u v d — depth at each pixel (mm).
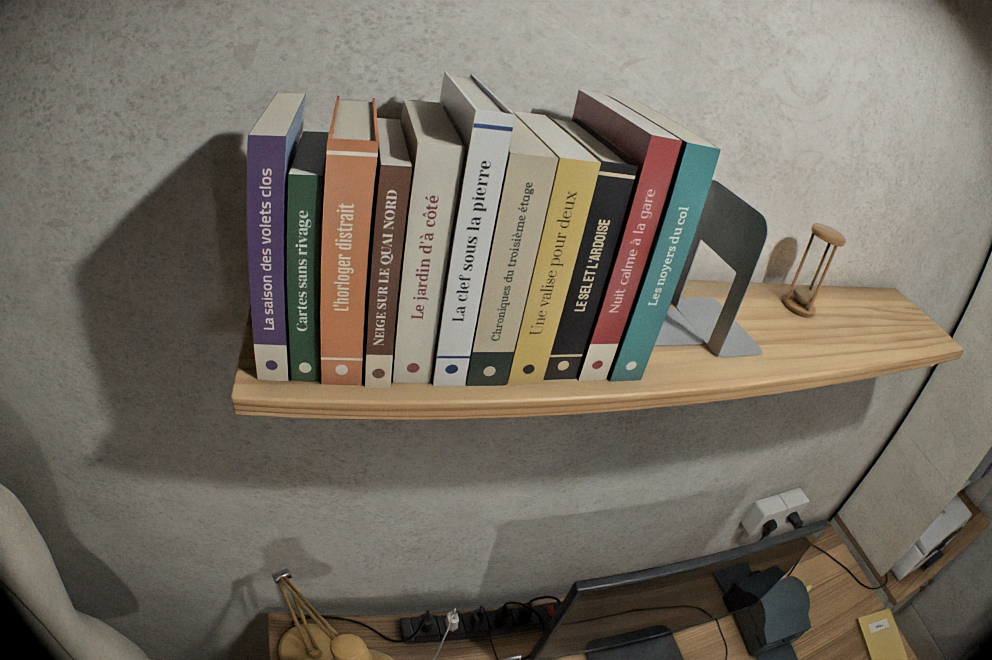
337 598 967
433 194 384
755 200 708
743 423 971
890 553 1158
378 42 497
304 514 804
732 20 568
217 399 652
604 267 454
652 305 481
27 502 654
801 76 627
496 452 824
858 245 817
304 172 356
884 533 1204
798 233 761
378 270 396
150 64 434
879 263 860
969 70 697
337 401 424
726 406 924
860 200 767
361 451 758
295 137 399
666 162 416
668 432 913
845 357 635
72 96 414
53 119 416
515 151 384
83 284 519
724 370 564
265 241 366
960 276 999
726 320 572
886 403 1161
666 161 415
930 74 678
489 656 956
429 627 943
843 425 1128
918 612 1550
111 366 583
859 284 870
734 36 579
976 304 1019
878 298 844
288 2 451
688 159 415
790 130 665
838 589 1160
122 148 465
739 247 556
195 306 580
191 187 513
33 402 567
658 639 1023
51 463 628
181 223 528
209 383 637
